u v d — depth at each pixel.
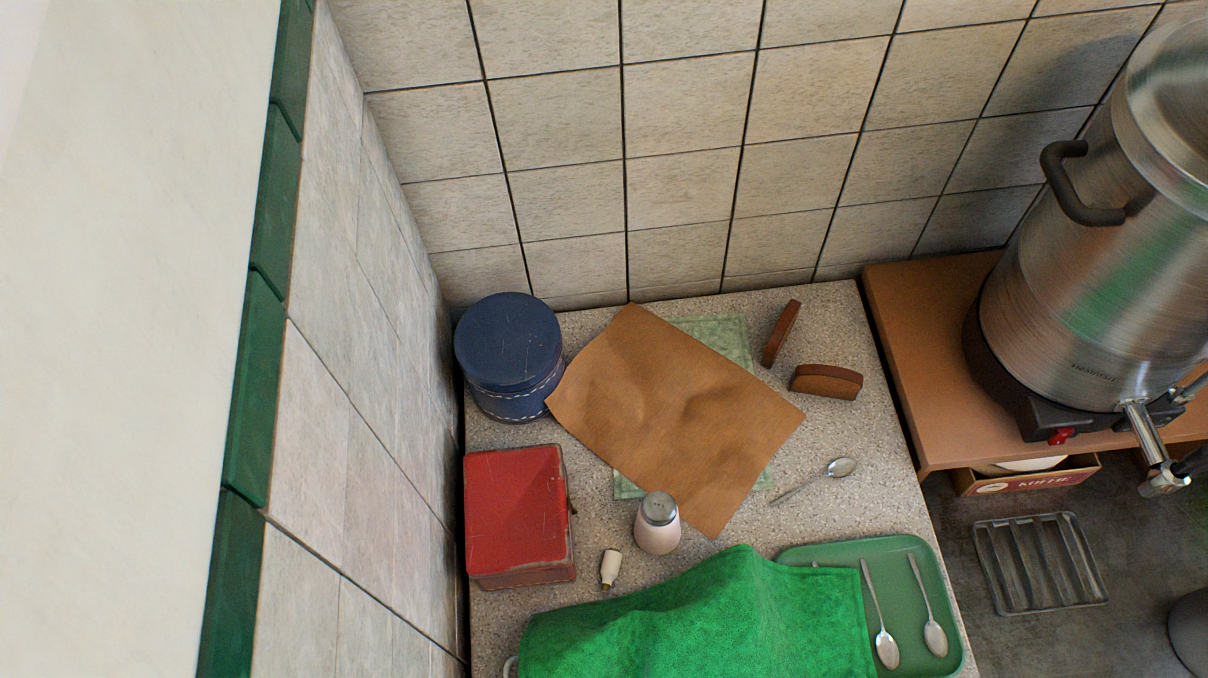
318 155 0.621
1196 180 0.638
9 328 0.272
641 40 0.765
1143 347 0.801
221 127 0.458
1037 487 1.191
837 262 1.134
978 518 1.182
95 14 0.346
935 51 0.816
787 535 0.983
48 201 0.300
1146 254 0.716
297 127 0.568
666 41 0.770
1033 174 1.009
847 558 0.960
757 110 0.862
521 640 0.856
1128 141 0.688
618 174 0.927
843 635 0.908
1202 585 1.124
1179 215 0.671
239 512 0.411
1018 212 1.076
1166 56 0.691
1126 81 0.691
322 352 0.574
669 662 0.823
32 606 0.268
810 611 0.918
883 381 1.076
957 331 1.073
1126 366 0.834
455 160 0.877
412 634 0.734
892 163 0.960
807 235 1.072
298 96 0.578
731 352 1.103
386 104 0.799
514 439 1.059
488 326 1.003
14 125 0.287
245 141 0.490
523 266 1.064
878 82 0.847
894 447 1.031
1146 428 0.875
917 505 0.993
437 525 0.890
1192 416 1.001
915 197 1.023
